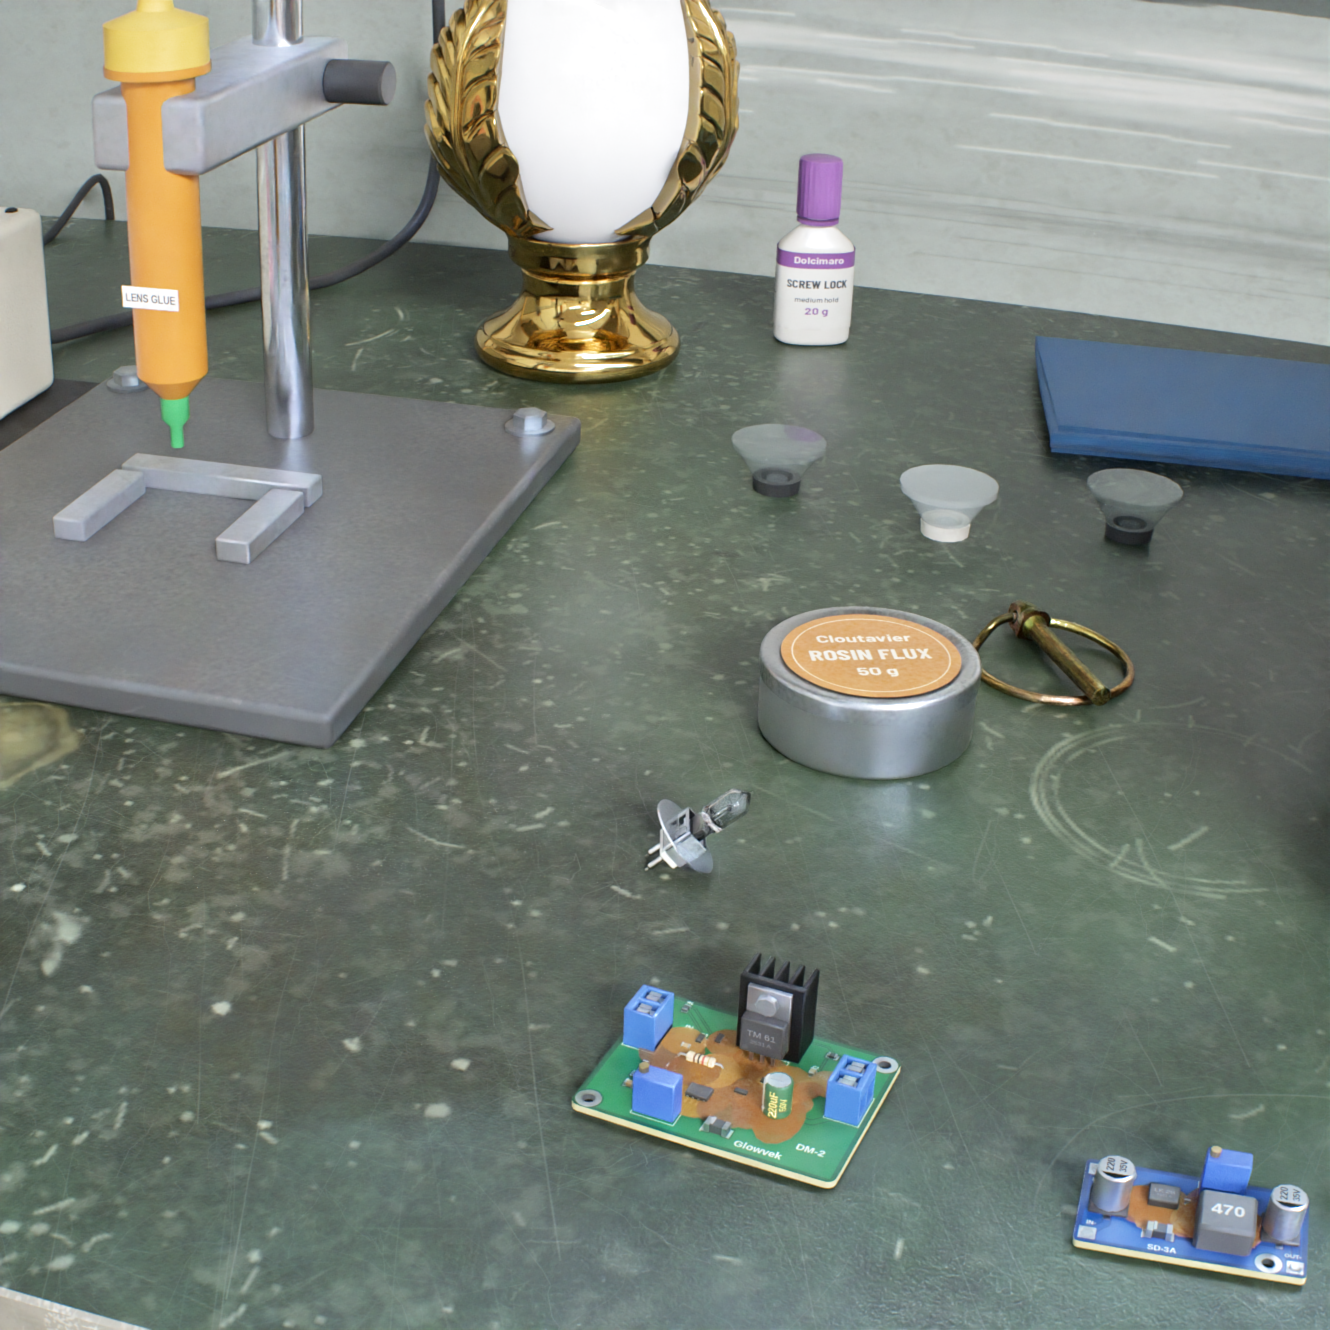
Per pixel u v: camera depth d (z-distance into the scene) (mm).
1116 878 508
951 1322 367
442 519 669
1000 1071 437
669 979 464
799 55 969
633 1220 391
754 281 974
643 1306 369
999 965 473
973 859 514
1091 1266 381
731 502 721
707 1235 387
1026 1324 367
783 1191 400
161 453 716
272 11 657
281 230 693
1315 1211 395
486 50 754
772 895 497
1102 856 517
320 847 509
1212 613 653
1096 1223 388
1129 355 858
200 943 469
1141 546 700
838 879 504
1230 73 921
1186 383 826
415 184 1049
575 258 813
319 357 852
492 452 725
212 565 631
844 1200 398
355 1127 412
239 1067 428
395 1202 392
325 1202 391
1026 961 474
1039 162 964
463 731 565
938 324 923
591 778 545
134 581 619
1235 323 975
